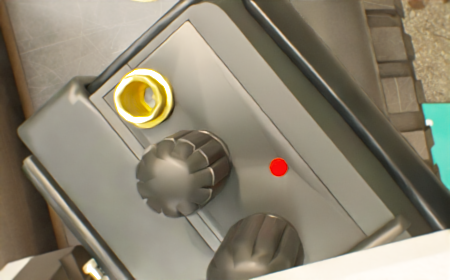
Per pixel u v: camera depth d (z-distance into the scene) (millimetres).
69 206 99
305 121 87
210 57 89
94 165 97
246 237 74
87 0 441
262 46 89
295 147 88
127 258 98
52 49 450
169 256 97
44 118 98
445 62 1398
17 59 469
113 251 99
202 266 96
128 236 98
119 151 96
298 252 81
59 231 478
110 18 439
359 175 87
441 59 1399
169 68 91
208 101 90
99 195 98
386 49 650
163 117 91
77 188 98
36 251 432
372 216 87
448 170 1410
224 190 91
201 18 89
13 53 469
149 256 97
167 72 91
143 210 97
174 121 92
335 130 89
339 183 87
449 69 1398
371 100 95
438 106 1399
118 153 96
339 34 533
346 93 91
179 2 92
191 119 91
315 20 534
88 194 98
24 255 418
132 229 97
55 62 450
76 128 97
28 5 450
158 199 76
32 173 99
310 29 94
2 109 430
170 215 77
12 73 452
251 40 88
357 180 87
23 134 99
